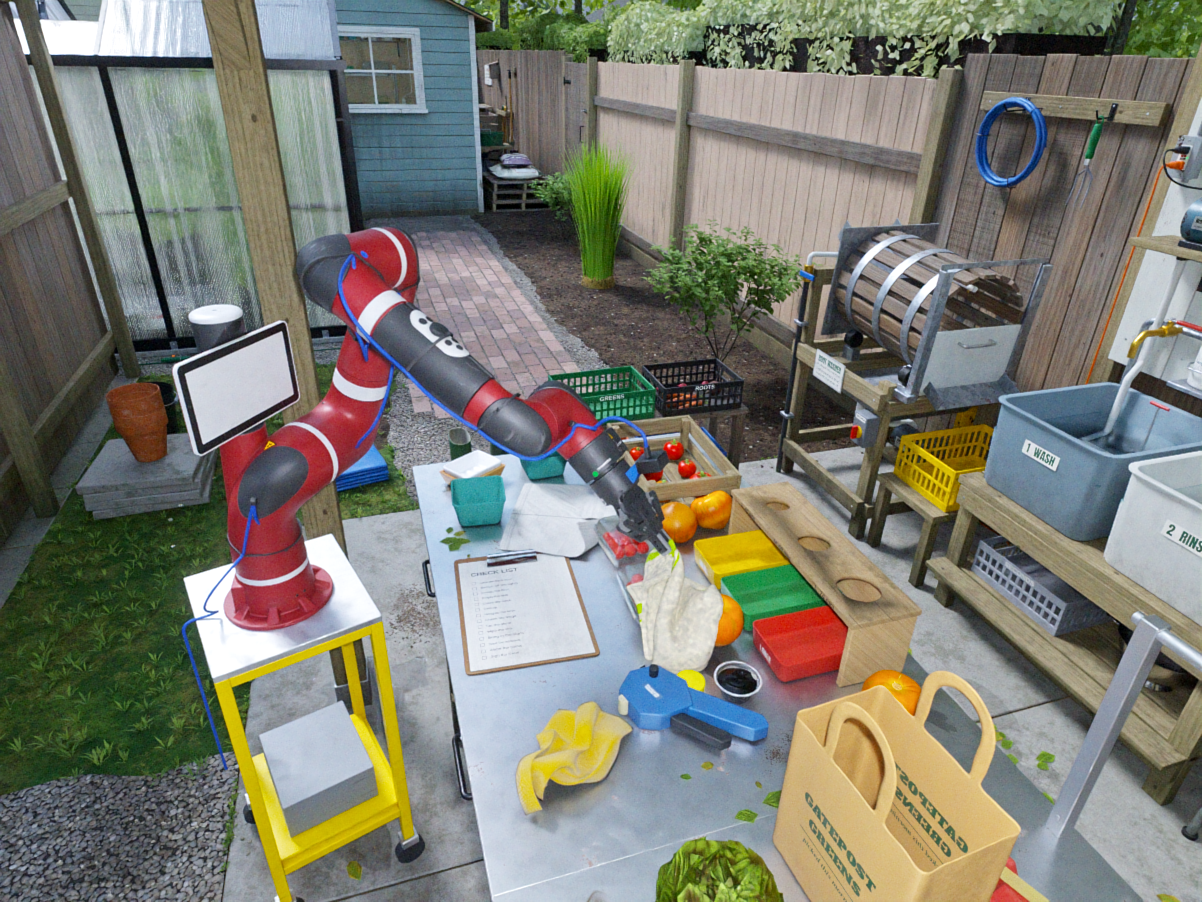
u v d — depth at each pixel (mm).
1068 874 941
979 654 2541
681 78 5692
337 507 1960
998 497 2439
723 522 1579
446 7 8145
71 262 3966
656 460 1190
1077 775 941
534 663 1241
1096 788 2078
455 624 1326
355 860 1846
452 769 2086
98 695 2297
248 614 1464
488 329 5412
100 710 2245
